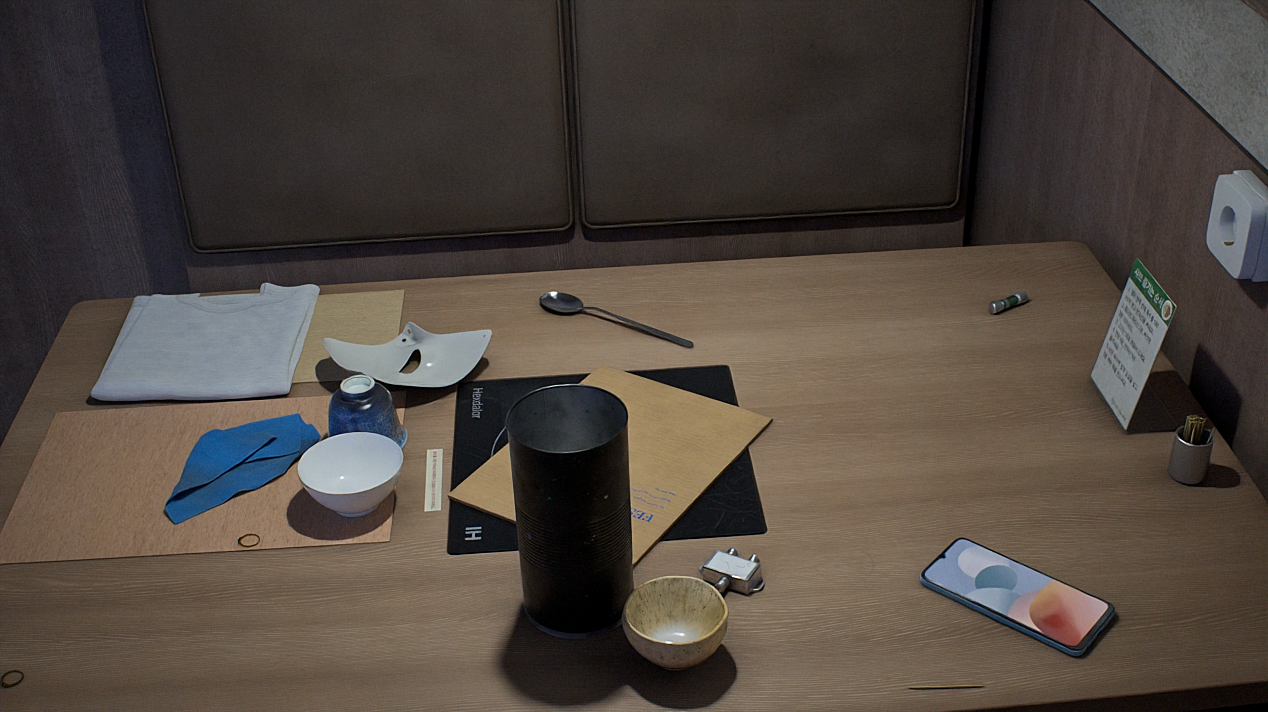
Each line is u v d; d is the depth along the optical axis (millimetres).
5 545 1396
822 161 2303
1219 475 1430
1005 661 1222
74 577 1354
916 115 2268
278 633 1282
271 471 1479
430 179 2270
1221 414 1532
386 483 1388
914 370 1615
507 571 1346
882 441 1502
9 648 1272
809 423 1534
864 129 2277
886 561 1339
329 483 1444
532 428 1251
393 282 1828
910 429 1518
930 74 2232
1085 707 1185
